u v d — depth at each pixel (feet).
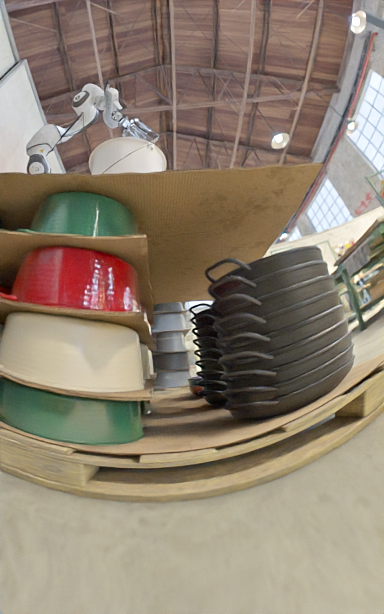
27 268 1.196
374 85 17.512
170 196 1.750
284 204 1.774
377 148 17.177
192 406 1.086
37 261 1.215
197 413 0.816
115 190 1.705
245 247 2.201
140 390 0.703
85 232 1.364
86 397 0.567
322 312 0.758
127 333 0.986
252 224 1.953
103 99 3.913
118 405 0.570
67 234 1.294
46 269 1.154
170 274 2.643
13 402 0.422
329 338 0.594
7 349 0.740
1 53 7.590
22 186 1.703
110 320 0.979
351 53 19.927
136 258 1.431
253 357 0.729
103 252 1.337
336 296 0.842
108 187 1.687
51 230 1.366
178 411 0.966
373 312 4.600
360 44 18.400
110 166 2.281
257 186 1.671
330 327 0.660
